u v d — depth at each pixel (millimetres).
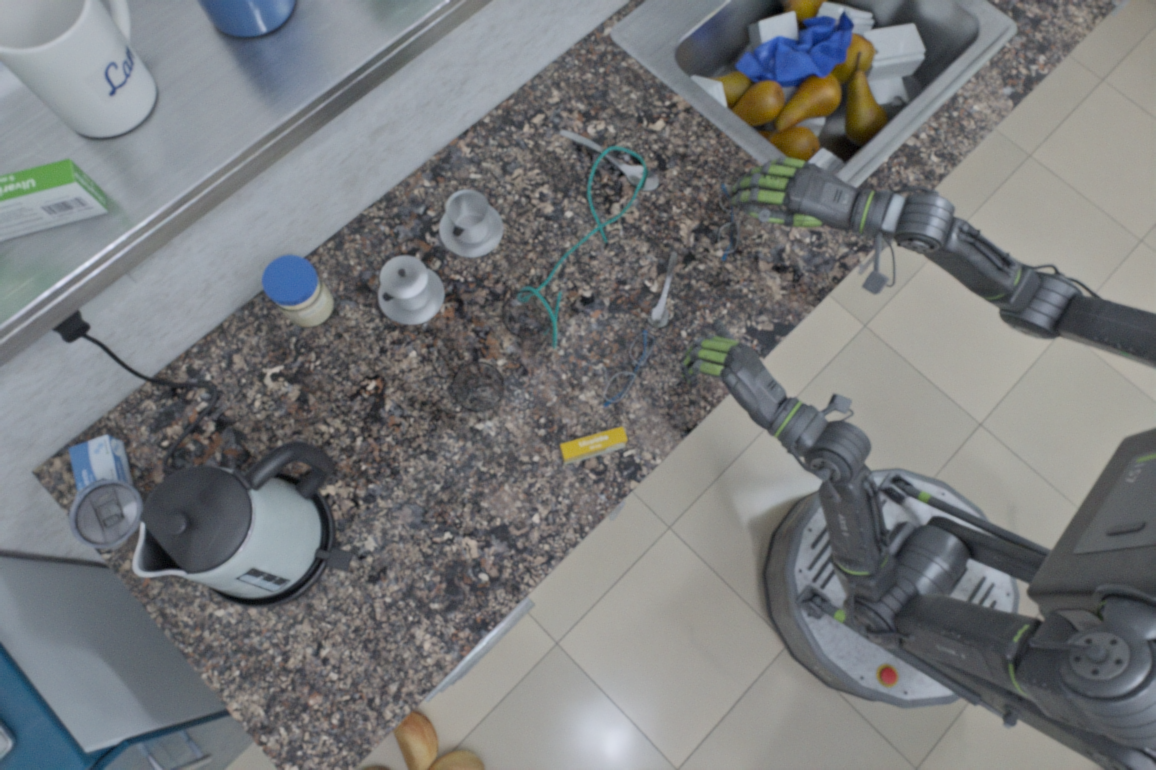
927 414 1987
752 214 1031
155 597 979
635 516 1887
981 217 2163
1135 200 2194
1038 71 1261
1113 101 2293
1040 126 2259
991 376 2023
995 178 2202
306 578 975
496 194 1163
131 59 551
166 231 581
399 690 955
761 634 1815
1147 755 1159
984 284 1064
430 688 957
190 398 1056
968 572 1623
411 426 1054
